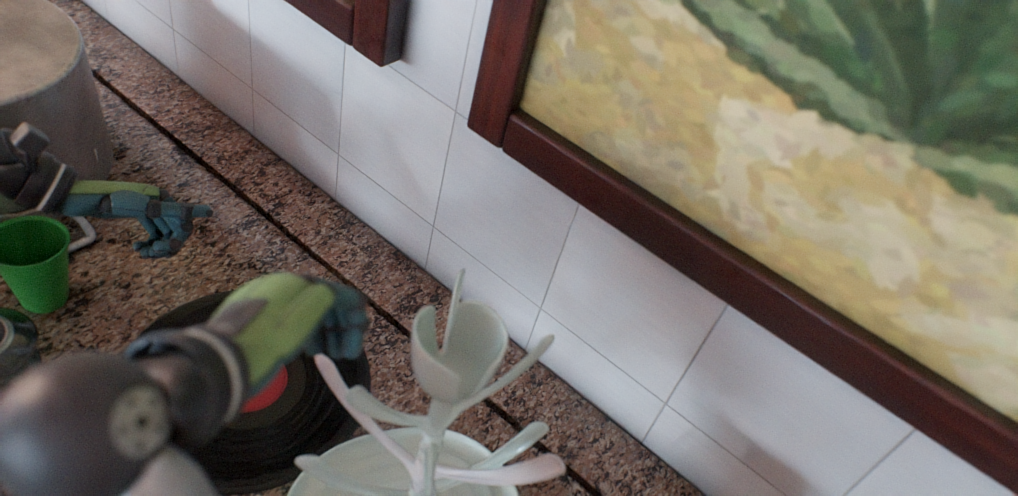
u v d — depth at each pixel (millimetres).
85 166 1072
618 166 804
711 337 858
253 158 1259
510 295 1054
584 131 812
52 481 343
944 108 589
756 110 680
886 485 802
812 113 651
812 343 731
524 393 1033
